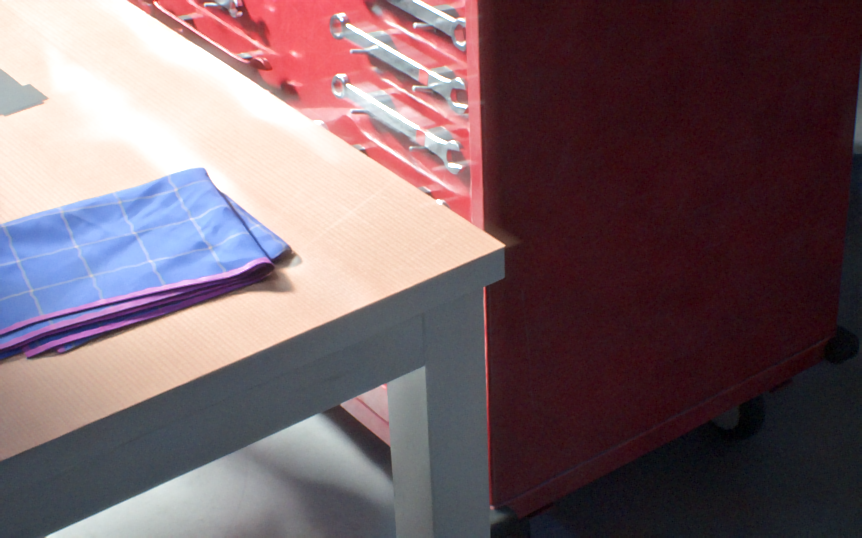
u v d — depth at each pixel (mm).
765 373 2008
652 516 2054
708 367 1941
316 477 2135
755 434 2170
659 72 1702
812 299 2002
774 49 1785
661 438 1946
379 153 1848
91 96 1411
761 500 2069
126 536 2058
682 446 2157
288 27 1934
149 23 1518
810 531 2021
